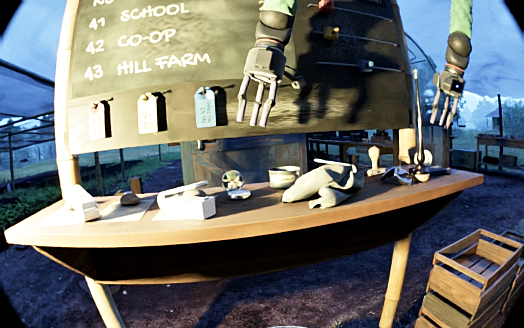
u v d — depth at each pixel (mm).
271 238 699
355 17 668
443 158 2843
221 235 375
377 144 3213
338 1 652
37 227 333
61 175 563
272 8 481
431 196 461
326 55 662
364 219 759
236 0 593
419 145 532
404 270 843
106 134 564
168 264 646
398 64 716
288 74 560
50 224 355
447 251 934
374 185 546
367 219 761
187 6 568
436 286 885
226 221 393
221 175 1802
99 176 4502
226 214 428
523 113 8287
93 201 395
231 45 606
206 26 587
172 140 604
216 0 582
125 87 562
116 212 448
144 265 632
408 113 741
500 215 2024
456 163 5081
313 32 632
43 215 407
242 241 683
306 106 665
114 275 614
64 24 507
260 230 387
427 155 680
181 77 590
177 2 561
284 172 580
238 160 3051
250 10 604
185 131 608
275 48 506
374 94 705
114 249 609
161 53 572
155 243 355
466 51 485
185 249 652
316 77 662
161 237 357
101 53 534
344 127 694
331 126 686
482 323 681
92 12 507
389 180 579
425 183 510
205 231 370
